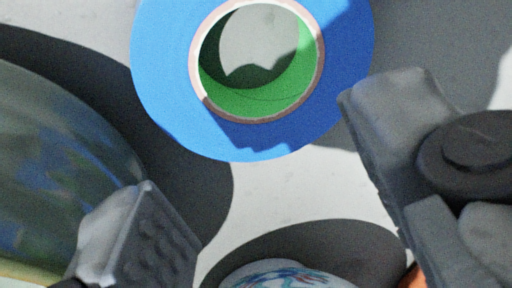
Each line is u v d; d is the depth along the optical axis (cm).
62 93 10.4
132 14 11.9
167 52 10.8
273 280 16.5
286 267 18.5
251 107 13.2
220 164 16.0
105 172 10.0
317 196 18.3
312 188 17.9
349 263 22.1
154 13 10.1
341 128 16.2
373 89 5.4
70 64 12.3
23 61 12.0
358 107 5.4
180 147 15.1
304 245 20.3
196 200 16.9
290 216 18.8
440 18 14.1
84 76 12.7
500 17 14.5
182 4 10.2
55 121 9.6
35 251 7.3
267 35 13.1
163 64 11.0
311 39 11.9
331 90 12.7
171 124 12.2
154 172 15.5
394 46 14.4
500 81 16.4
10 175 7.7
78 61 12.3
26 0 11.0
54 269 7.4
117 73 12.9
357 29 11.6
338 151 16.9
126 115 13.8
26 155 8.4
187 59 11.1
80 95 13.0
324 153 16.8
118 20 11.9
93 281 5.1
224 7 10.4
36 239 7.5
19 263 6.9
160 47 10.7
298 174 17.2
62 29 11.7
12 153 8.1
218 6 10.4
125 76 13.0
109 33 12.0
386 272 23.5
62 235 8.1
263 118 12.8
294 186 17.6
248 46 13.2
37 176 8.3
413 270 22.9
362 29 11.6
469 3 13.9
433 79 5.2
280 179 17.2
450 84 16.0
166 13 10.2
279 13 12.8
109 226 5.9
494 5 14.2
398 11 13.6
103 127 11.1
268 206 18.0
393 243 21.8
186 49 10.9
